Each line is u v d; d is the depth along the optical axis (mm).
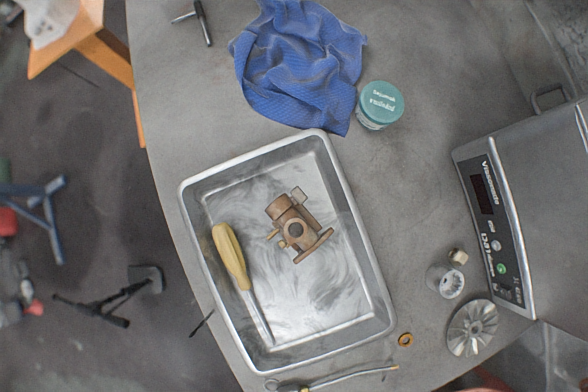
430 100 346
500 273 280
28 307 1141
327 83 323
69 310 1154
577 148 133
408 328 326
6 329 1131
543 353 429
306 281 328
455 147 342
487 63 351
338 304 326
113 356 1139
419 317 327
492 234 281
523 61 316
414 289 329
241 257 313
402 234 334
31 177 1206
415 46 352
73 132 1223
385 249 333
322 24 342
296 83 319
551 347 402
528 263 225
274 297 326
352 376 307
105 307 1159
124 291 905
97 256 1177
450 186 338
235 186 335
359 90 346
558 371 374
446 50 352
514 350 557
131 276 1142
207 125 343
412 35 353
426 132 343
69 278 1167
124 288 911
